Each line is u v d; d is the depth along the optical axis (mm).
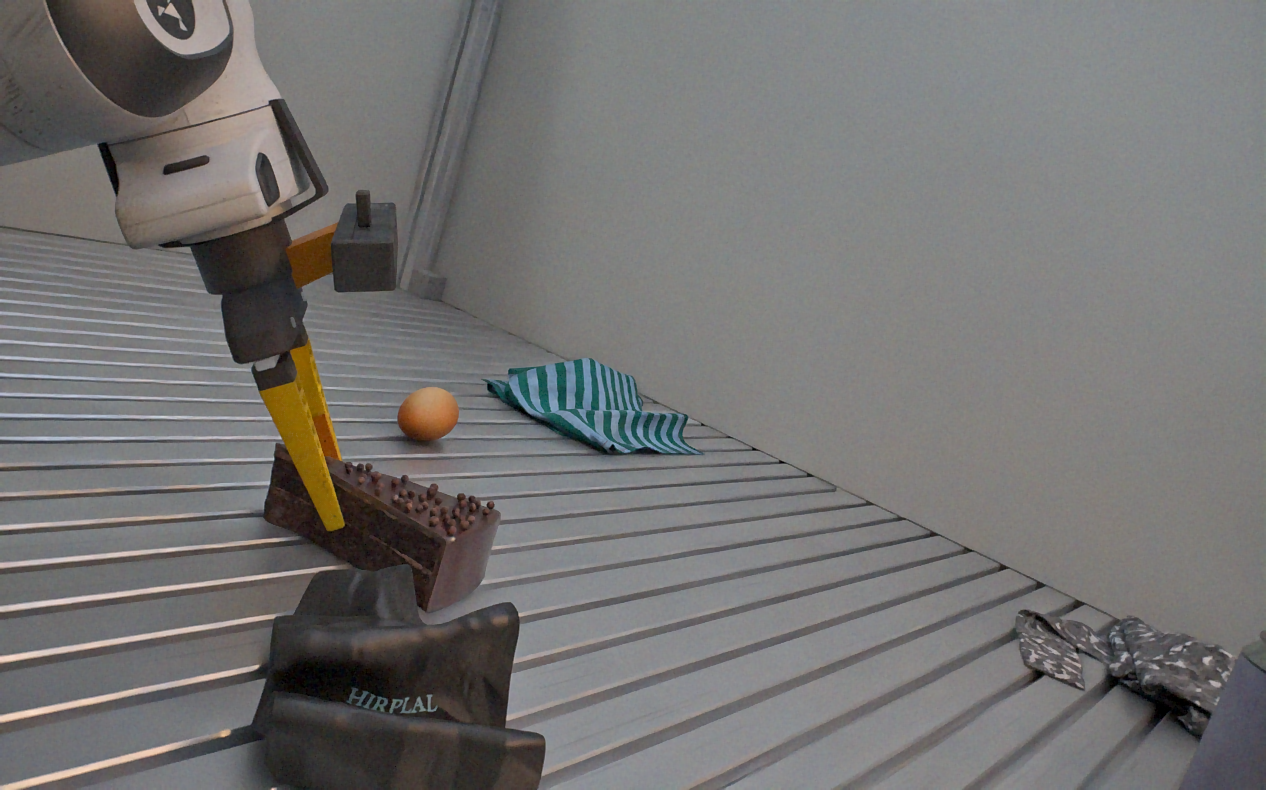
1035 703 720
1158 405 985
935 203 1123
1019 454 1061
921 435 1124
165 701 425
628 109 1380
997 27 1089
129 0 409
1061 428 1037
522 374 1103
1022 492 1058
